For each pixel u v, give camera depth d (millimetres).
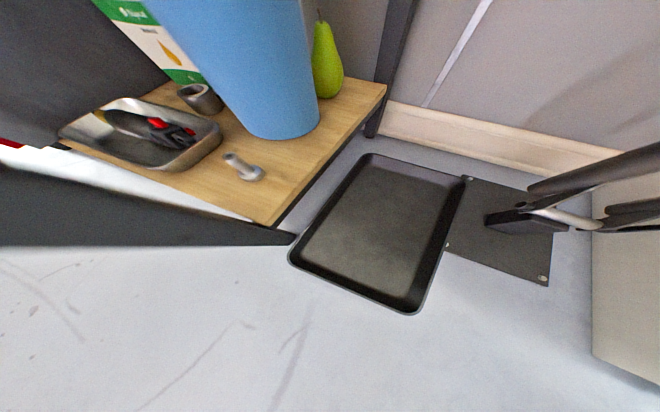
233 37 124
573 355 260
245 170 193
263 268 323
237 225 146
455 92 318
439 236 318
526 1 198
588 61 223
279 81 164
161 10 113
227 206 199
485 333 273
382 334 275
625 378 248
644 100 238
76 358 267
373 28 273
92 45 233
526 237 334
